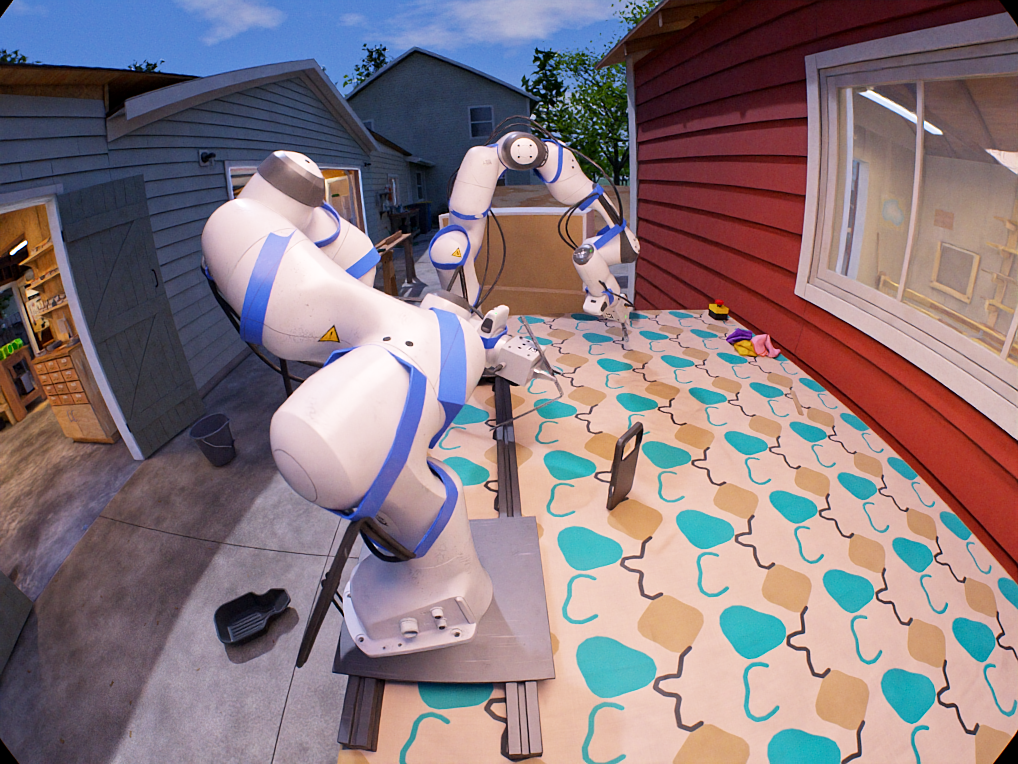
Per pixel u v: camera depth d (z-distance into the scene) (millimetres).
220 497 1870
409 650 420
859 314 873
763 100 1101
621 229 1013
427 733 350
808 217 1036
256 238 309
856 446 745
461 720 370
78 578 1108
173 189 2370
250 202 333
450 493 379
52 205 1173
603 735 338
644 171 2533
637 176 2677
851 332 935
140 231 1875
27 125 789
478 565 481
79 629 863
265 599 1272
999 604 246
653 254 2635
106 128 1430
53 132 993
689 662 411
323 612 266
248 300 295
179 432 2478
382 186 9346
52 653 686
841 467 694
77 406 2037
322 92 5099
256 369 3476
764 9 844
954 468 522
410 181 12380
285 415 252
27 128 796
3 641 538
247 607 1253
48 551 1175
